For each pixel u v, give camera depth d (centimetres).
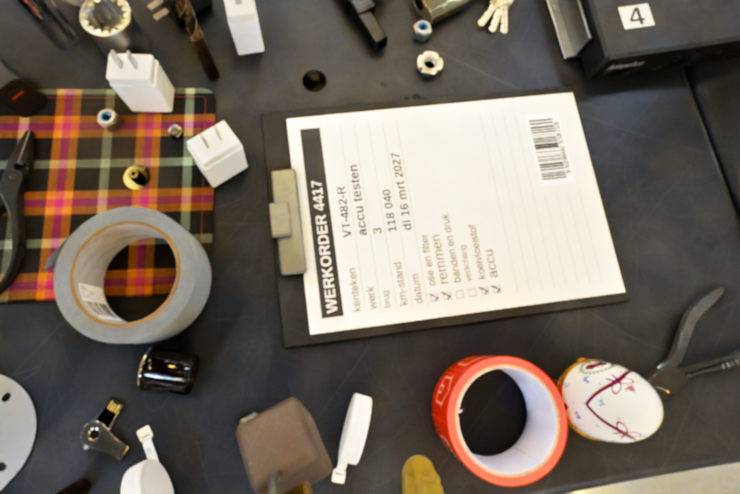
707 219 42.2
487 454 36.5
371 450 36.1
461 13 45.8
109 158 40.2
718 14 42.4
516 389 37.8
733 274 41.1
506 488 36.0
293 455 13.5
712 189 42.9
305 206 40.0
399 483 35.7
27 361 36.3
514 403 37.5
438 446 36.5
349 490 35.4
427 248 39.8
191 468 35.1
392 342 38.1
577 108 43.8
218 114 41.9
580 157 42.6
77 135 40.5
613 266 40.3
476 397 37.5
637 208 42.1
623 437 29.9
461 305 38.8
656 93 44.9
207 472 35.1
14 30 42.7
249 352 37.3
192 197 39.8
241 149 37.0
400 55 44.4
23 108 39.5
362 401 33.3
